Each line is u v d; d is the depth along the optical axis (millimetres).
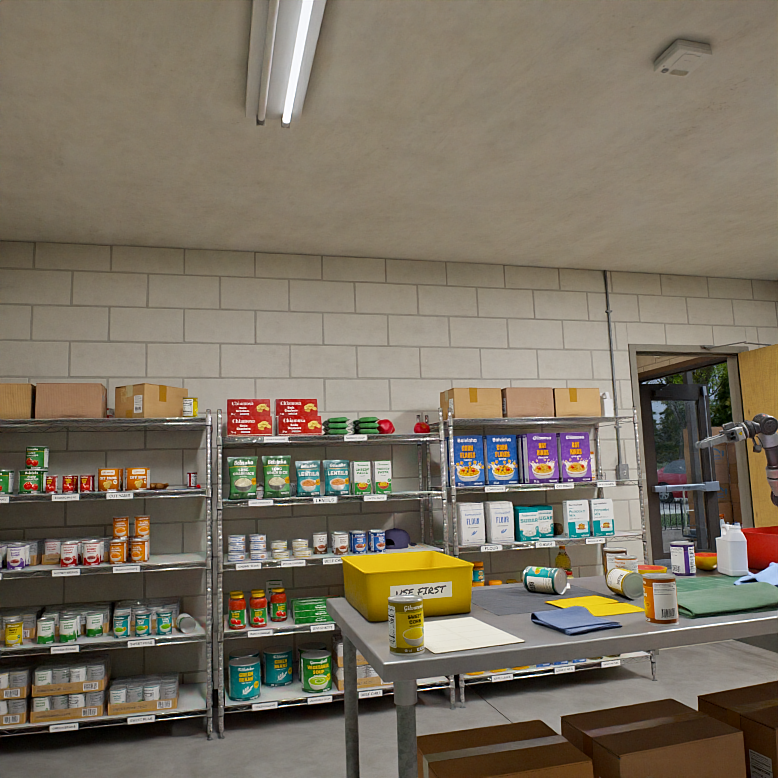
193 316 3782
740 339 4753
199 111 2398
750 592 1712
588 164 2929
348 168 2896
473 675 3485
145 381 3668
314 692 3269
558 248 4041
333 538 3502
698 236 3897
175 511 3616
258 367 3839
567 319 4406
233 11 1884
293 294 3950
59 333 3586
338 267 4045
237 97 2320
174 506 3618
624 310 4530
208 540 3206
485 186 3127
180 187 3018
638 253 4180
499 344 4252
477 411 3723
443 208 3373
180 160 2763
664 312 4613
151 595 3528
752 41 2085
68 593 3425
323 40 2030
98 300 3661
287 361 3888
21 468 3448
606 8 1921
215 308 3823
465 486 3701
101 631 3154
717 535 7065
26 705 2985
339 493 3431
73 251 3661
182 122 2468
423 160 2846
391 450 3977
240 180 2973
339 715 3369
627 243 3986
